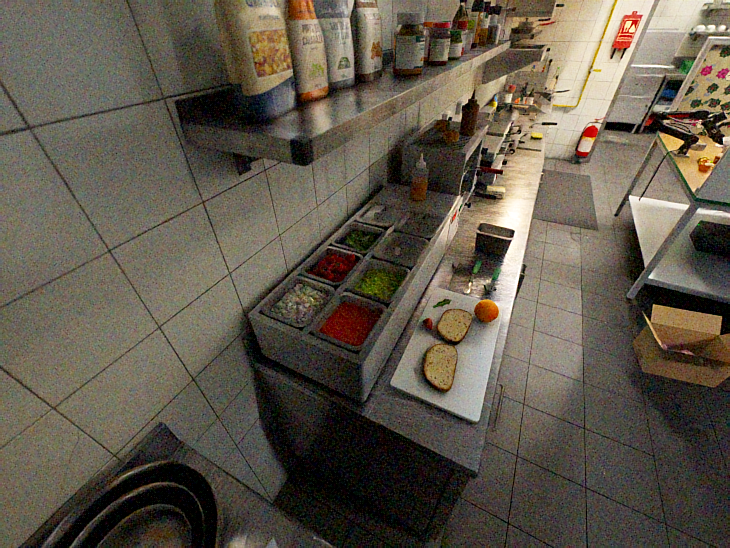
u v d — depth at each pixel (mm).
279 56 567
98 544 575
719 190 1792
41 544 569
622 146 5052
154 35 516
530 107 3284
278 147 514
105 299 561
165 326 685
